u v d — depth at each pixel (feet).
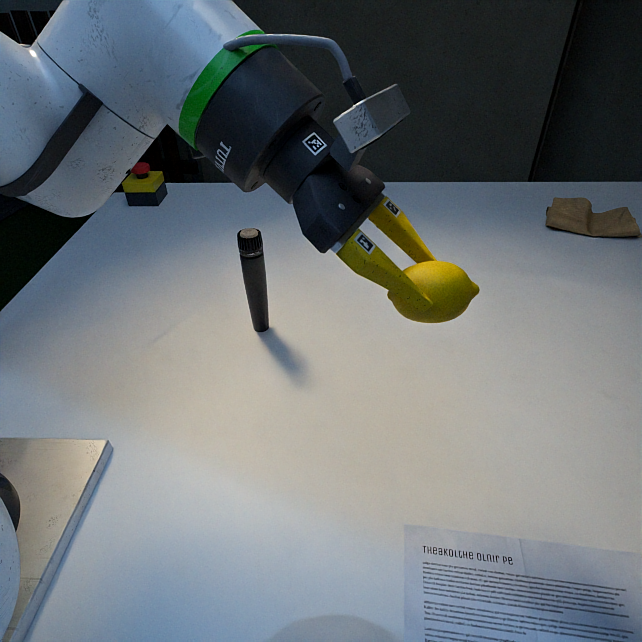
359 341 2.123
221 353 2.078
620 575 1.313
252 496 1.529
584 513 1.459
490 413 1.780
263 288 2.035
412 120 8.393
